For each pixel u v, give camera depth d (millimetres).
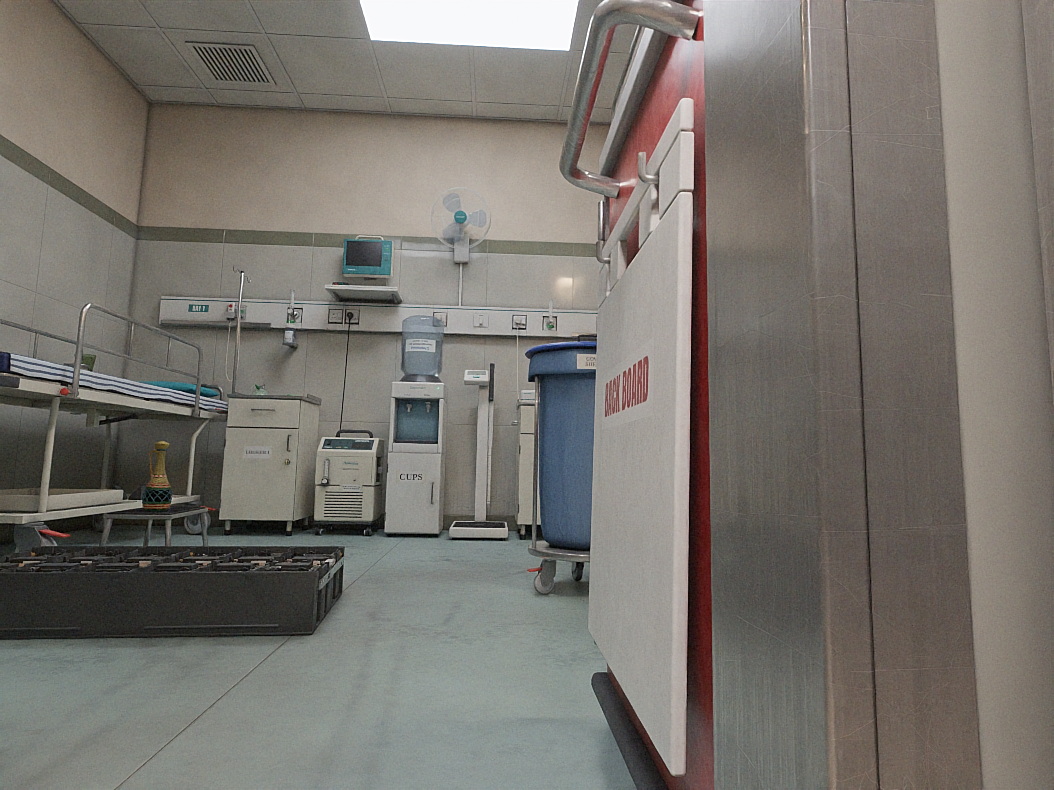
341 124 4490
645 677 536
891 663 241
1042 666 246
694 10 546
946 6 278
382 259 4250
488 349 4349
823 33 269
